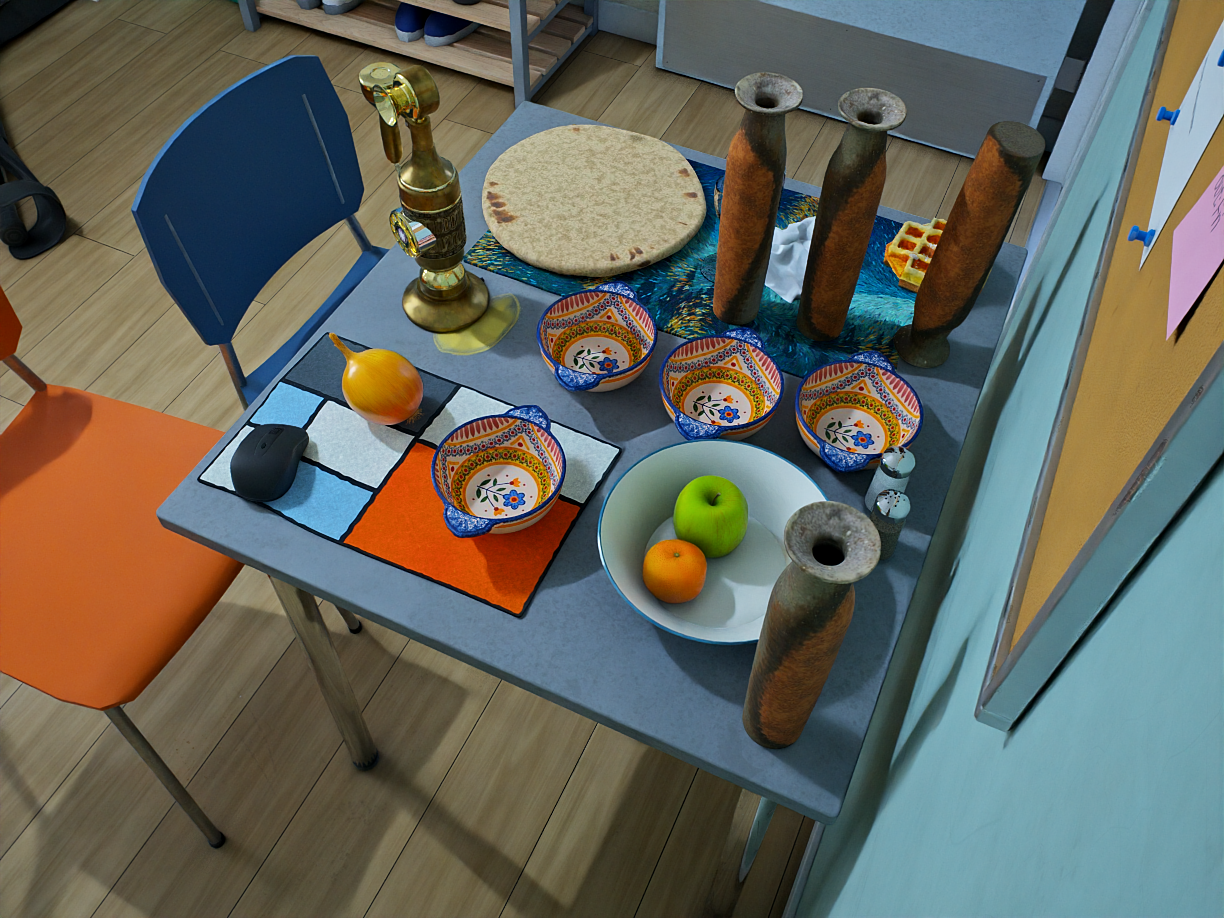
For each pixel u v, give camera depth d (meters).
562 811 1.652
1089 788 0.332
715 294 1.252
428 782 1.677
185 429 1.510
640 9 2.926
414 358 1.229
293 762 1.692
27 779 1.668
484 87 2.840
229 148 1.431
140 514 1.436
